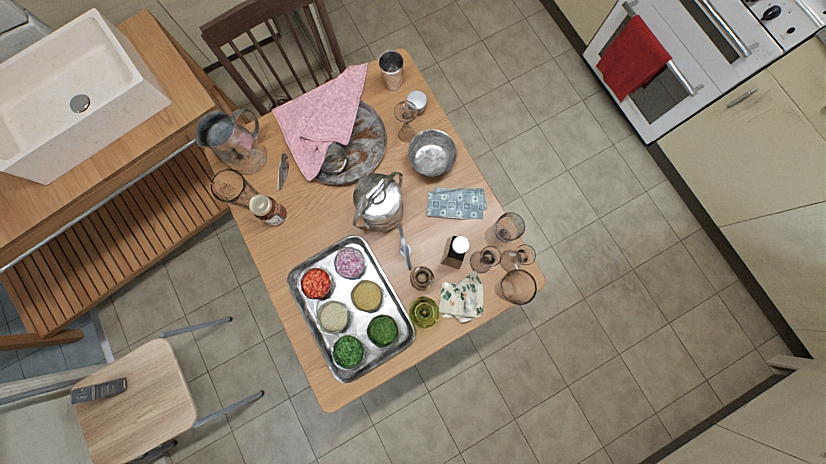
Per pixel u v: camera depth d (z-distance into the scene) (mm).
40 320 1546
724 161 1475
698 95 1433
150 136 1092
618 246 1793
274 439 1633
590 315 1730
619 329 1716
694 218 1818
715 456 1345
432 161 1091
